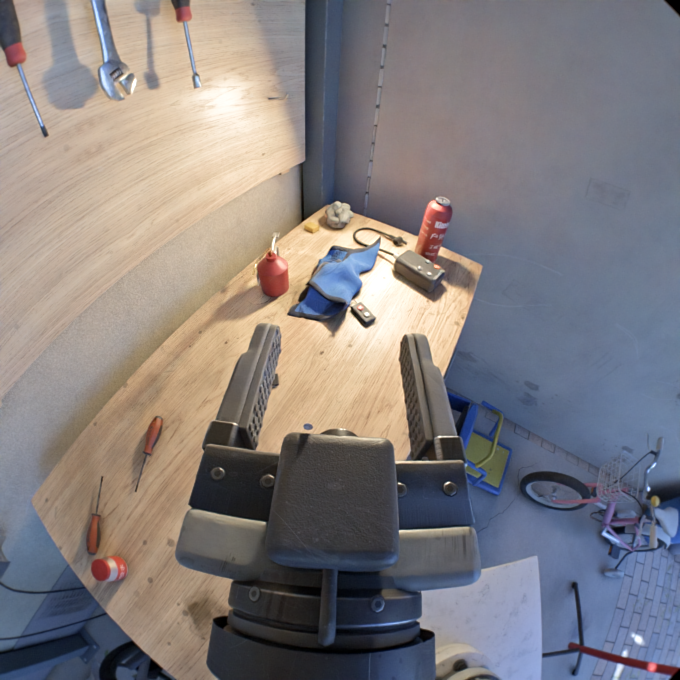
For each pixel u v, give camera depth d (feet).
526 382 3.747
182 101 1.250
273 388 1.750
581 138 1.481
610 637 1.976
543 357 3.272
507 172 2.097
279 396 1.721
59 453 1.603
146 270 1.842
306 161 2.690
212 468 0.232
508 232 2.509
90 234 1.225
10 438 1.170
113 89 0.809
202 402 1.667
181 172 1.559
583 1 0.677
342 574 0.172
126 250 1.496
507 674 0.810
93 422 1.512
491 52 1.393
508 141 1.889
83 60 0.651
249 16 1.146
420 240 2.374
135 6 0.636
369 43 1.786
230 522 0.197
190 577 1.086
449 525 0.201
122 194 1.284
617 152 1.351
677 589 2.016
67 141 0.843
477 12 1.182
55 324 1.233
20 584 1.221
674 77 0.625
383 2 1.418
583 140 1.481
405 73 1.886
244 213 2.480
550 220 2.151
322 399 1.723
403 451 1.550
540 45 1.140
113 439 1.467
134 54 0.831
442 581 0.166
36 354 1.166
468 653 0.857
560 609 2.555
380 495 0.170
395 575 0.171
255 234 2.777
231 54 1.274
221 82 1.370
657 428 2.589
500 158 2.042
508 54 1.335
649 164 1.214
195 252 2.199
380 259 2.504
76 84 0.704
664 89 0.747
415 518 0.207
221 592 1.062
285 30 1.427
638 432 2.875
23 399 1.230
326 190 2.956
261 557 0.178
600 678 1.529
